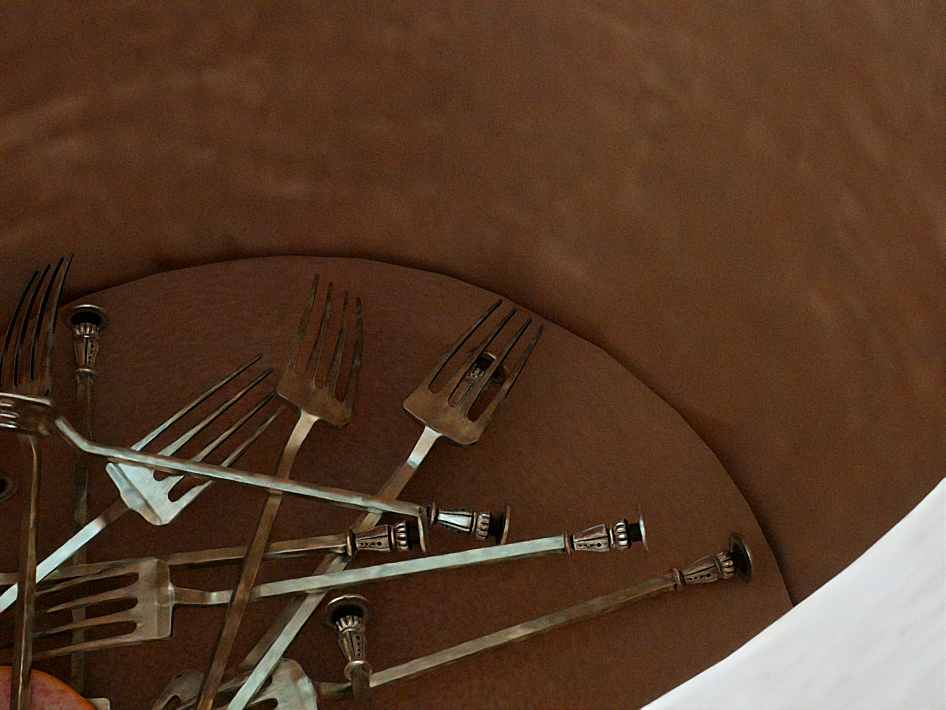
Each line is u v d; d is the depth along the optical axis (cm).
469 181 51.1
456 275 52.9
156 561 45.8
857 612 17.5
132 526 49.1
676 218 48.0
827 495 46.4
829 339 45.3
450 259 52.7
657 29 44.6
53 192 50.7
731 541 47.9
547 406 50.9
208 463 50.0
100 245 52.1
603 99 47.3
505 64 48.1
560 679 46.7
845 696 17.1
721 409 49.5
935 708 16.9
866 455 44.8
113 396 51.1
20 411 46.0
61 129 49.7
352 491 46.9
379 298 52.7
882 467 44.1
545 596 47.9
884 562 17.8
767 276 46.5
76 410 50.9
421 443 48.0
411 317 52.4
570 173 49.5
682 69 45.0
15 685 44.6
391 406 50.9
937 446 41.6
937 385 41.3
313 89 50.2
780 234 45.6
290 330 52.2
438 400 48.4
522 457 50.1
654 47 45.2
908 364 42.3
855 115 40.8
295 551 46.2
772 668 17.2
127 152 50.8
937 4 35.6
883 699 17.0
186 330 52.3
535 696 46.5
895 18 37.4
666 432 50.4
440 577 48.2
